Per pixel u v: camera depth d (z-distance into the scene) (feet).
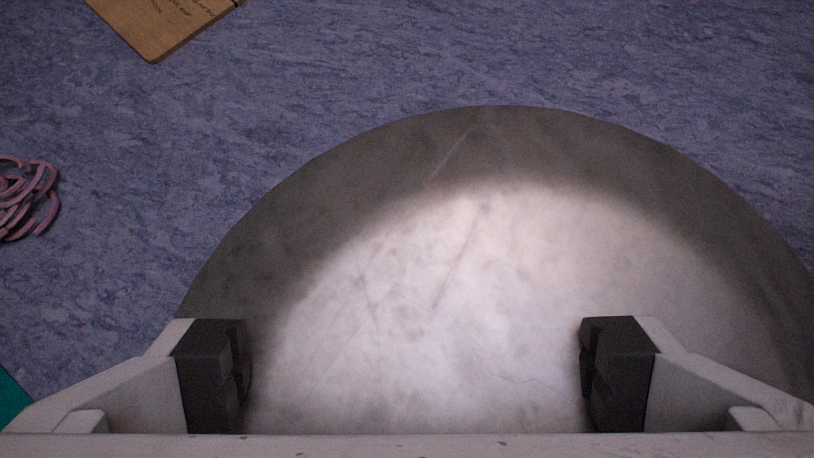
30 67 1.291
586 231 0.424
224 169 1.133
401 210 0.431
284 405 0.400
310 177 0.472
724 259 0.430
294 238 0.443
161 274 1.042
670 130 1.107
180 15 1.311
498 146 0.460
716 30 1.210
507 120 0.480
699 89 1.145
